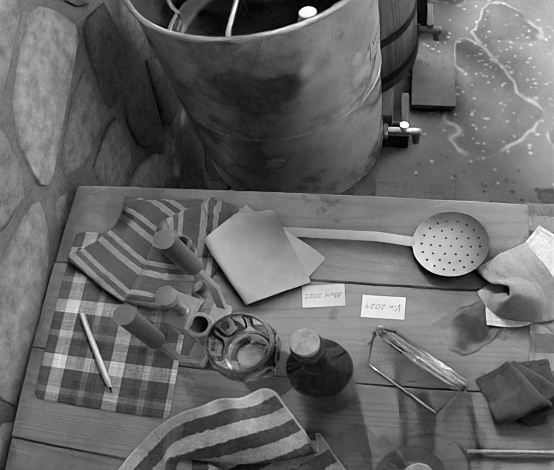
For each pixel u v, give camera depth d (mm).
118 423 853
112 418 858
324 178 1261
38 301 954
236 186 1360
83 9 1025
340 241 919
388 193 1838
